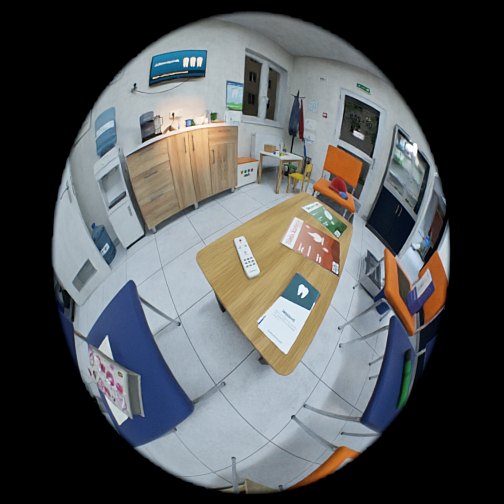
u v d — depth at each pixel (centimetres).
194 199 131.6
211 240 113.2
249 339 28.3
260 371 55.0
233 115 134.6
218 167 131.5
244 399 44.7
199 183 125.6
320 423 29.4
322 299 35.3
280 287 37.7
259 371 55.0
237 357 59.4
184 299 77.3
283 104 174.3
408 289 29.7
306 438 24.3
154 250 101.3
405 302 25.6
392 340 18.5
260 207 153.2
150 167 76.1
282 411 39.6
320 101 128.3
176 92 65.0
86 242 38.9
